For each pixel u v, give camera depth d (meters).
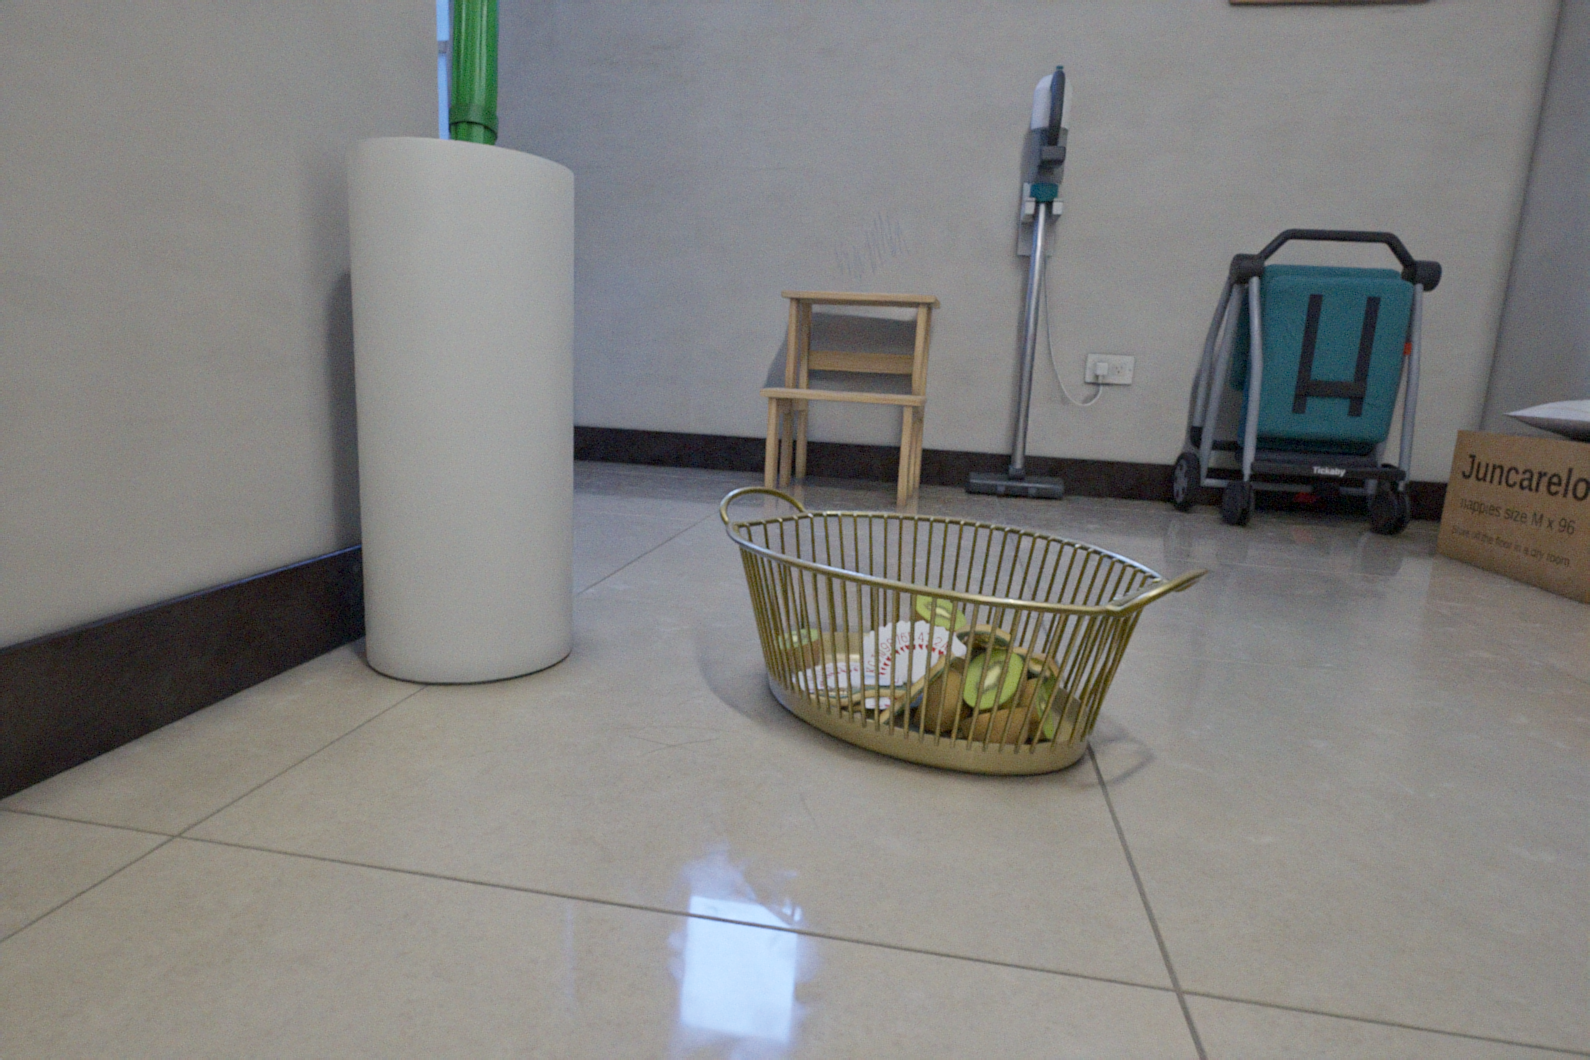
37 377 0.590
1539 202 2.023
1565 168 1.945
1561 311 1.921
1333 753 0.766
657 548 1.446
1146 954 0.484
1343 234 1.945
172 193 0.680
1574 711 0.902
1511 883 0.574
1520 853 0.613
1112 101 2.194
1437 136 2.090
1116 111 2.196
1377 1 2.060
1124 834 0.611
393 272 0.749
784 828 0.596
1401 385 2.194
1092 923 0.509
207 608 0.732
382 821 0.579
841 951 0.474
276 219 0.785
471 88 0.881
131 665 0.666
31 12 0.568
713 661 0.918
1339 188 2.143
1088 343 2.302
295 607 0.833
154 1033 0.394
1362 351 1.925
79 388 0.619
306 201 0.819
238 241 0.745
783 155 2.350
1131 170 2.214
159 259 0.673
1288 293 1.921
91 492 0.634
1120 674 0.943
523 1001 0.425
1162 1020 0.435
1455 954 0.498
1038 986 0.454
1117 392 2.310
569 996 0.430
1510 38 2.032
